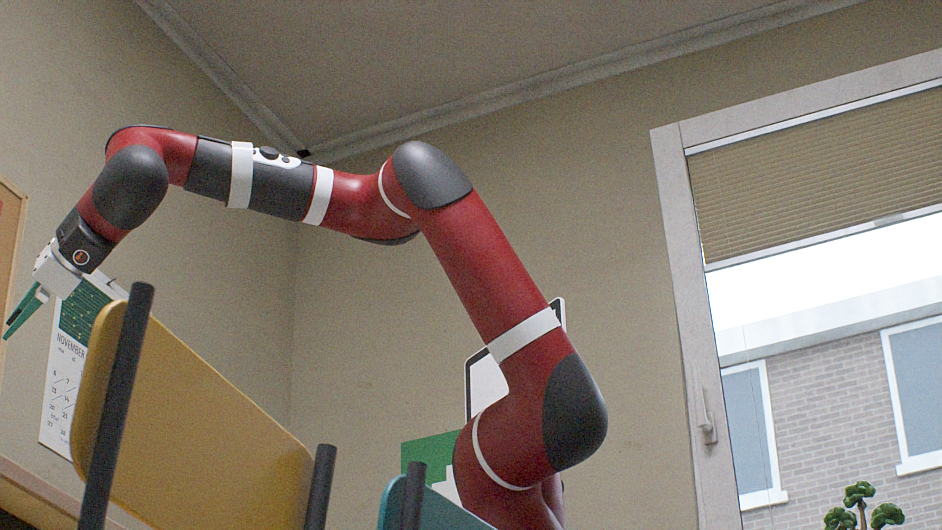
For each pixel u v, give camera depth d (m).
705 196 3.202
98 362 1.255
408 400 3.443
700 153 3.235
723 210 3.170
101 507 1.196
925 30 3.300
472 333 3.454
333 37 3.550
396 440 3.406
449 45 3.588
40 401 2.712
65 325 2.836
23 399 2.667
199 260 3.362
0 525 1.482
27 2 2.964
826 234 3.041
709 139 3.227
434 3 3.459
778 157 3.157
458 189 2.174
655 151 3.273
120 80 3.229
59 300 2.837
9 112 2.829
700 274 3.129
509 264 2.154
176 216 3.315
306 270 3.763
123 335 1.266
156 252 3.205
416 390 3.447
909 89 3.067
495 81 3.707
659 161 3.260
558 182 3.550
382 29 3.532
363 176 2.318
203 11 3.454
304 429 3.533
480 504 2.253
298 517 1.539
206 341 3.306
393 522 1.590
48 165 2.911
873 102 3.093
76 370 2.833
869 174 3.056
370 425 3.456
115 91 3.200
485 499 2.244
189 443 1.370
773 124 3.175
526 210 3.552
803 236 3.072
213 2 3.430
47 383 2.740
